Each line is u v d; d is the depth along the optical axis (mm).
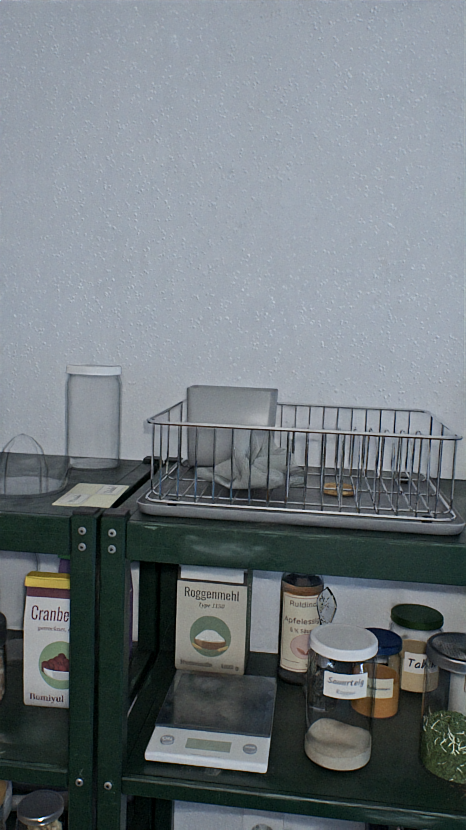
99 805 840
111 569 804
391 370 1103
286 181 1089
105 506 855
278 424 1134
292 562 778
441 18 1035
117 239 1132
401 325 1093
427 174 1063
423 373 1097
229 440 1018
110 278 1141
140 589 1153
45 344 1167
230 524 802
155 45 1090
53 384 1173
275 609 1171
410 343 1094
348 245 1089
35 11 1106
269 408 1004
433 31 1039
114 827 841
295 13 1060
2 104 1130
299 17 1059
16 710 968
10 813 1191
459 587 1129
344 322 1103
